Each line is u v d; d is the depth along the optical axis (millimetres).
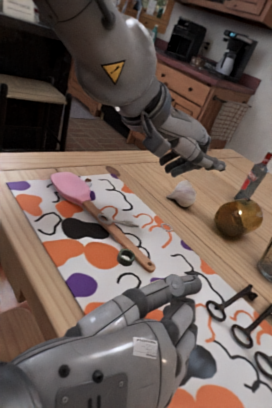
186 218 626
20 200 489
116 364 150
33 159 624
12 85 1366
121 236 478
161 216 599
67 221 483
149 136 262
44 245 421
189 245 545
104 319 166
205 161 398
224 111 2298
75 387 137
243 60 2380
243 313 437
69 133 2763
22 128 1745
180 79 2394
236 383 338
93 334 159
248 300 470
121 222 508
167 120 346
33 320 642
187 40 2664
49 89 1501
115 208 563
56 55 1638
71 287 375
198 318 401
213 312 419
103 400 143
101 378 143
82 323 166
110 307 175
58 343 151
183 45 2704
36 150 1556
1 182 519
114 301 181
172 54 2662
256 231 680
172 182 758
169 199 673
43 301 349
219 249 567
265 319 447
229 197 796
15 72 1600
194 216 644
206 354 358
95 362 146
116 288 398
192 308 216
